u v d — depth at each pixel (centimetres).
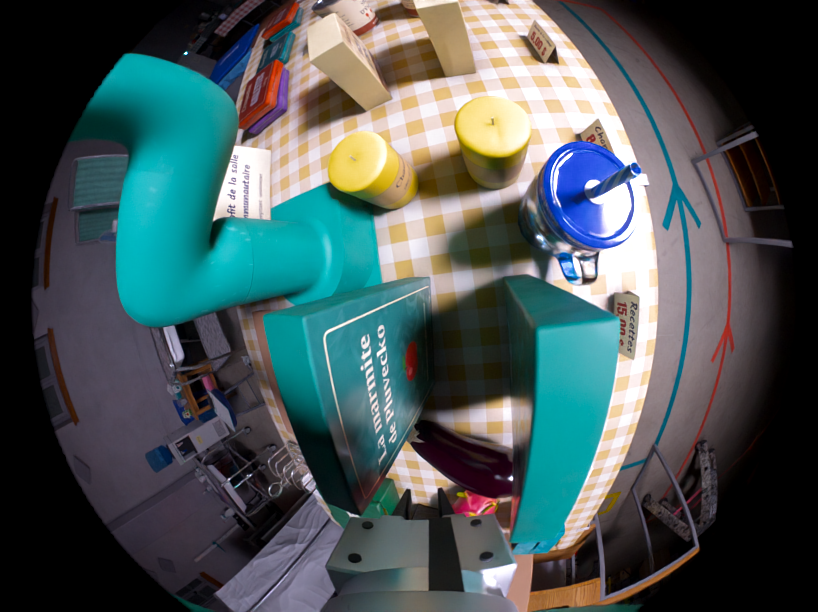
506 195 24.9
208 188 9.3
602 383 6.2
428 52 22.7
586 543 99.4
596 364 6.2
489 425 30.6
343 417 11.7
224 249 13.5
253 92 27.0
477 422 31.1
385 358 17.1
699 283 59.4
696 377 63.5
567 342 6.4
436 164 26.6
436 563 5.0
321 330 10.6
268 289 18.6
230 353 108.5
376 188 20.8
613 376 6.0
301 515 108.9
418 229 28.9
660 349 74.0
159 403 158.7
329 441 10.6
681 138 44.6
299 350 9.9
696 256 58.2
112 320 111.2
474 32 19.4
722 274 49.4
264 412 173.6
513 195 24.6
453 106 24.2
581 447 6.7
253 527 159.4
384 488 36.2
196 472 152.9
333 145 30.3
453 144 25.4
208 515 148.2
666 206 61.9
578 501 27.6
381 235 30.5
